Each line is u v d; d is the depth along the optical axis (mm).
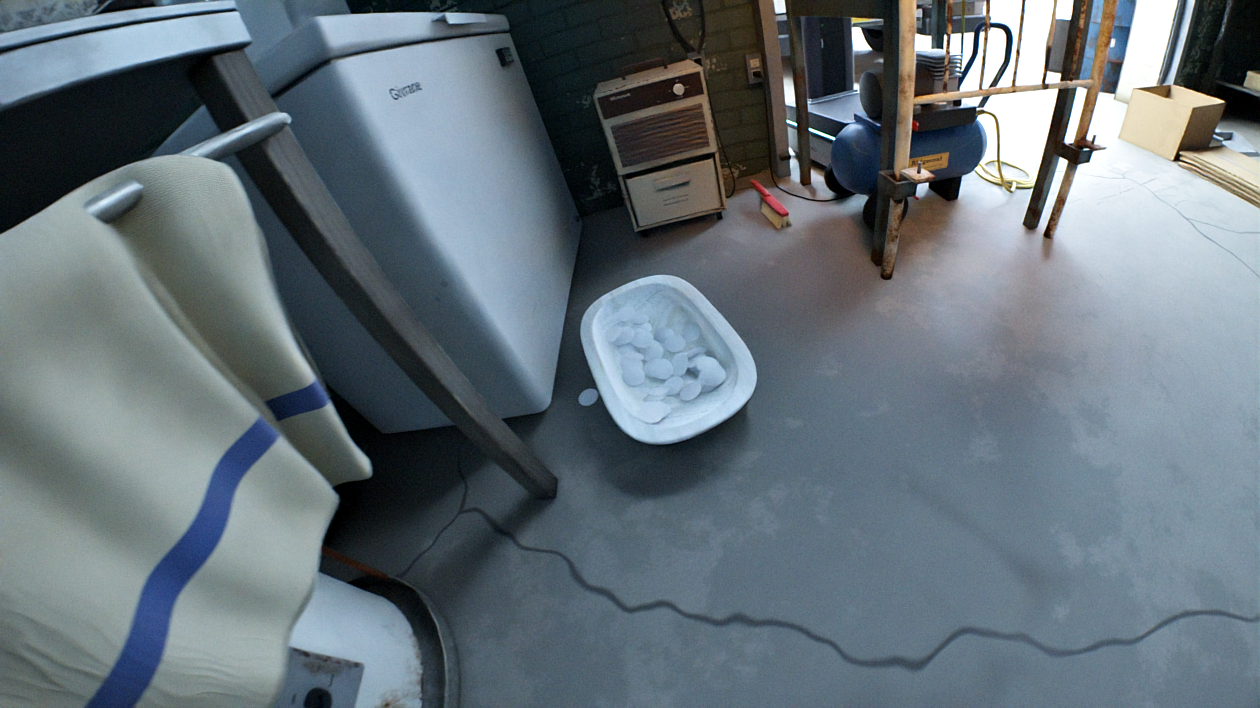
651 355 902
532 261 941
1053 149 750
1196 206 729
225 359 195
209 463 162
